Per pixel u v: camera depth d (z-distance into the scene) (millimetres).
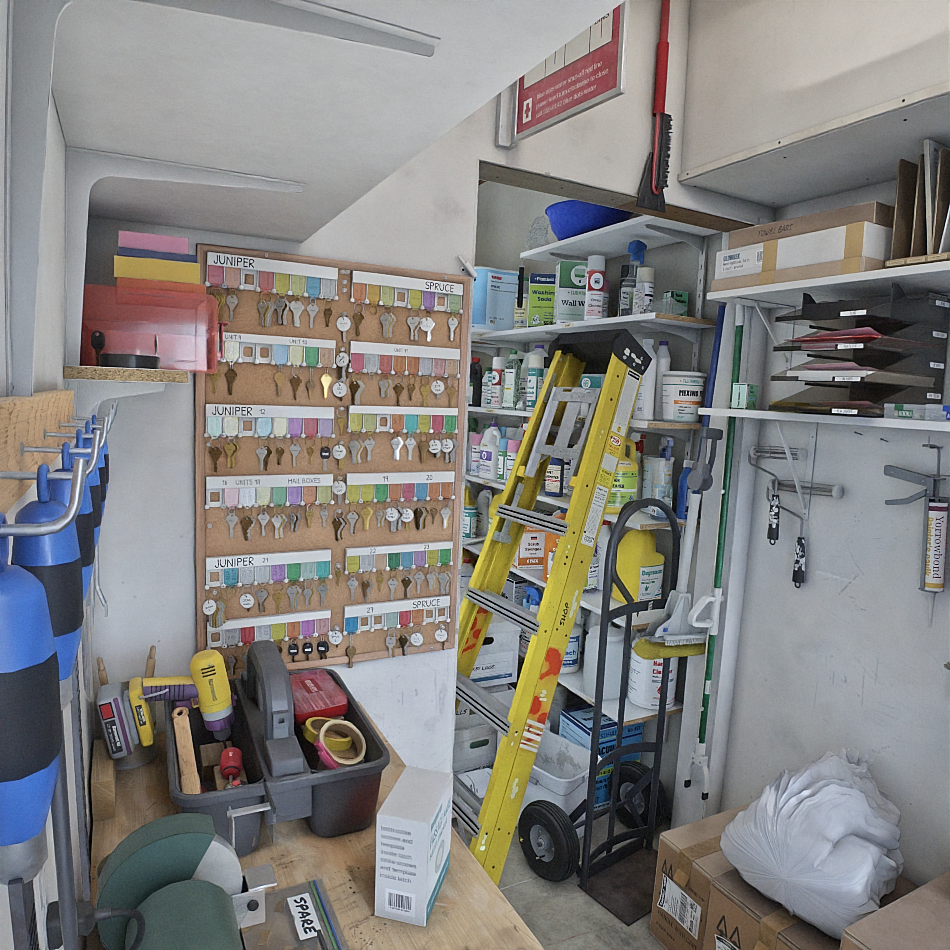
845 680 1861
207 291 1346
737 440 2108
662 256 2501
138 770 1252
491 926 919
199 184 1020
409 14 531
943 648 1624
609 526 2625
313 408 1461
